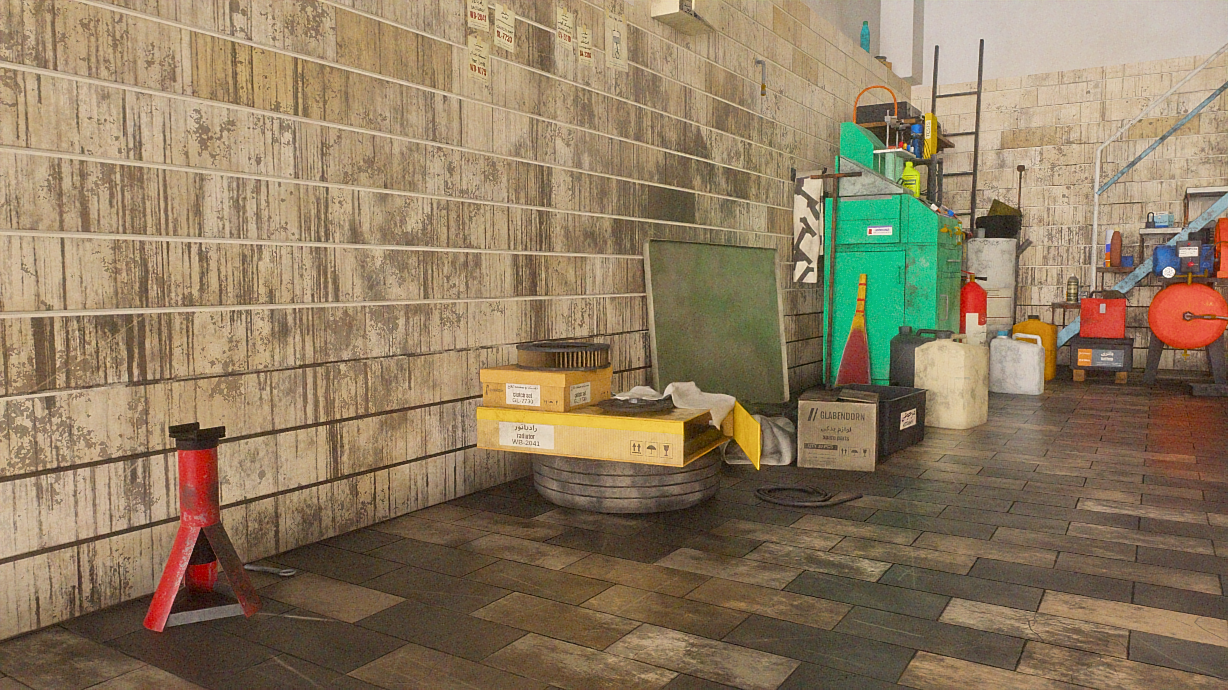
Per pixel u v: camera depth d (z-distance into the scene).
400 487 2.293
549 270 2.816
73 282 1.584
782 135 4.477
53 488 1.569
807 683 1.349
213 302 1.820
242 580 1.641
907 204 4.285
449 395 2.439
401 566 1.902
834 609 1.650
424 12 2.302
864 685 1.342
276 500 1.970
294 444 2.005
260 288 1.914
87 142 1.596
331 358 2.086
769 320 4.329
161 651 1.470
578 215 2.943
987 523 2.224
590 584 1.788
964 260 5.501
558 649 1.475
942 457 3.042
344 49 2.084
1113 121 5.974
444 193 2.392
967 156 6.489
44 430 1.552
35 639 1.521
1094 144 6.044
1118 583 1.786
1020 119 6.282
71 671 1.396
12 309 1.502
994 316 5.634
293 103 1.968
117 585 1.673
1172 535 2.117
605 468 2.284
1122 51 5.937
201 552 1.619
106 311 1.636
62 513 1.583
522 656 1.448
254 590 1.671
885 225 4.319
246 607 1.624
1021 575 1.836
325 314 2.066
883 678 1.365
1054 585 1.776
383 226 2.209
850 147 4.641
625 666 1.410
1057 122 6.157
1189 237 5.022
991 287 5.618
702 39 3.672
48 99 1.537
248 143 1.875
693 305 3.636
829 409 2.847
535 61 2.712
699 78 3.663
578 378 2.335
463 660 1.433
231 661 1.431
